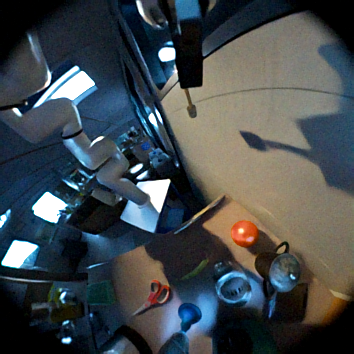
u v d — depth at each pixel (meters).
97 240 1.051
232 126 0.128
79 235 1.155
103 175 0.224
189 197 1.283
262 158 0.107
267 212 0.139
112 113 1.189
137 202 0.385
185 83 0.061
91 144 0.173
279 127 0.055
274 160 0.086
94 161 0.187
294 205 0.066
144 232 1.045
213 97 0.114
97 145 0.188
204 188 0.544
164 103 0.279
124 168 0.311
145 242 0.917
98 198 0.856
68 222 0.622
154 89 0.249
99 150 0.196
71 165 1.757
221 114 0.130
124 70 0.299
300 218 0.052
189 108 0.121
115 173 0.266
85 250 0.787
